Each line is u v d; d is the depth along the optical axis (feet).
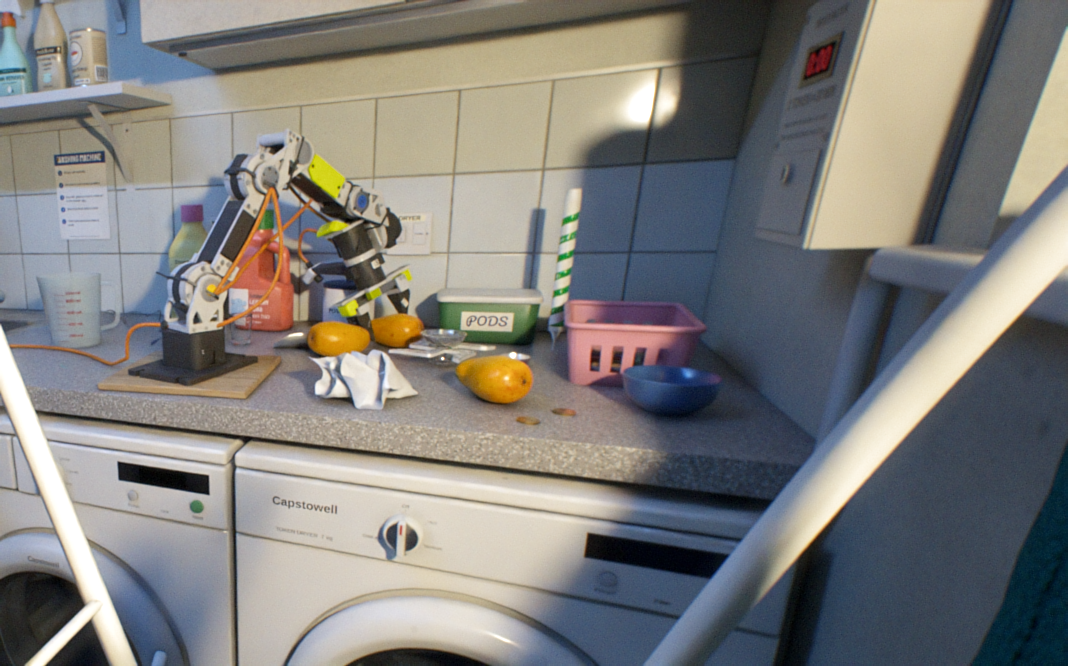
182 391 3.236
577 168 4.018
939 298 1.835
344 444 2.847
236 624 3.393
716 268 3.811
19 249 5.976
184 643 3.472
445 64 4.173
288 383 3.377
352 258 3.940
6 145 5.738
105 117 5.277
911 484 1.860
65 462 3.472
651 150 3.840
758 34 3.545
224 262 3.397
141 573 3.470
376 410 2.904
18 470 3.636
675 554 2.349
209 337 3.437
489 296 3.969
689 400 2.592
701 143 3.741
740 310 3.332
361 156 4.521
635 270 4.025
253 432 3.022
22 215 5.862
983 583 1.581
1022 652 0.528
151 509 3.311
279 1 3.547
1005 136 1.686
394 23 3.533
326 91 4.517
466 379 3.009
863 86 1.873
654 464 2.362
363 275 3.926
